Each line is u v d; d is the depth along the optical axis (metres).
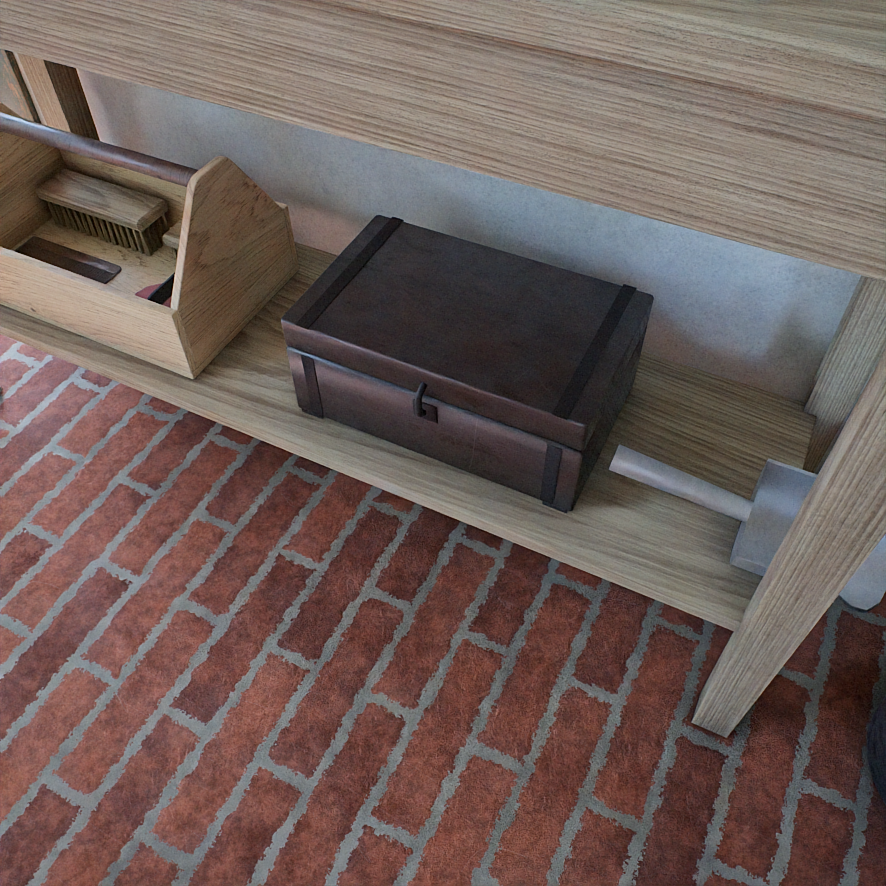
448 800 0.906
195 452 1.230
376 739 0.951
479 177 1.084
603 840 0.878
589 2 0.406
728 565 0.864
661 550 0.877
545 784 0.916
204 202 0.947
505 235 1.133
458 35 0.494
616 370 0.842
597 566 0.867
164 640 1.034
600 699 0.978
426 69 0.520
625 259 1.071
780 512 0.880
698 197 0.497
